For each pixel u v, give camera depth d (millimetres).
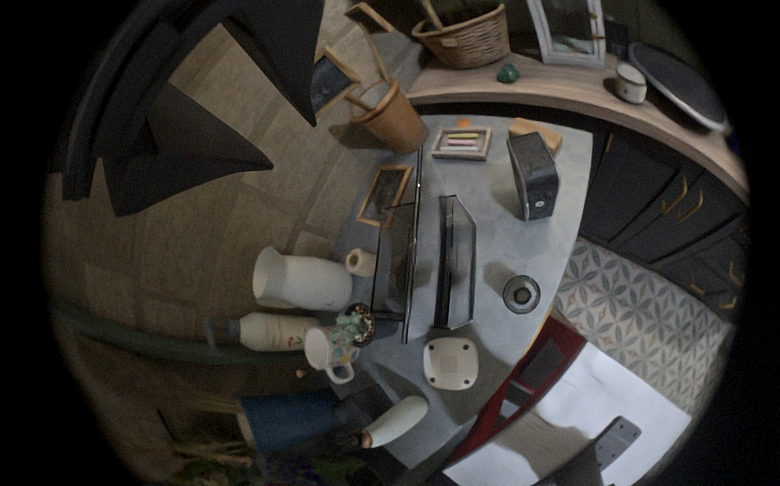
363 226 467
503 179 301
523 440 140
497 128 328
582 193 214
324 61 193
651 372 258
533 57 271
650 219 270
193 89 174
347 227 502
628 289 518
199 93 188
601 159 292
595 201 433
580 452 77
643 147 164
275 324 363
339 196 506
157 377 149
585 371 135
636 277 499
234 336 292
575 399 127
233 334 290
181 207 243
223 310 362
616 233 476
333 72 211
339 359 320
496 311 255
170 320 252
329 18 268
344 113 423
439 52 353
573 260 755
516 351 219
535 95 265
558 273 216
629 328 456
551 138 230
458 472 159
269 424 268
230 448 245
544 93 249
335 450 463
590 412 104
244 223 357
